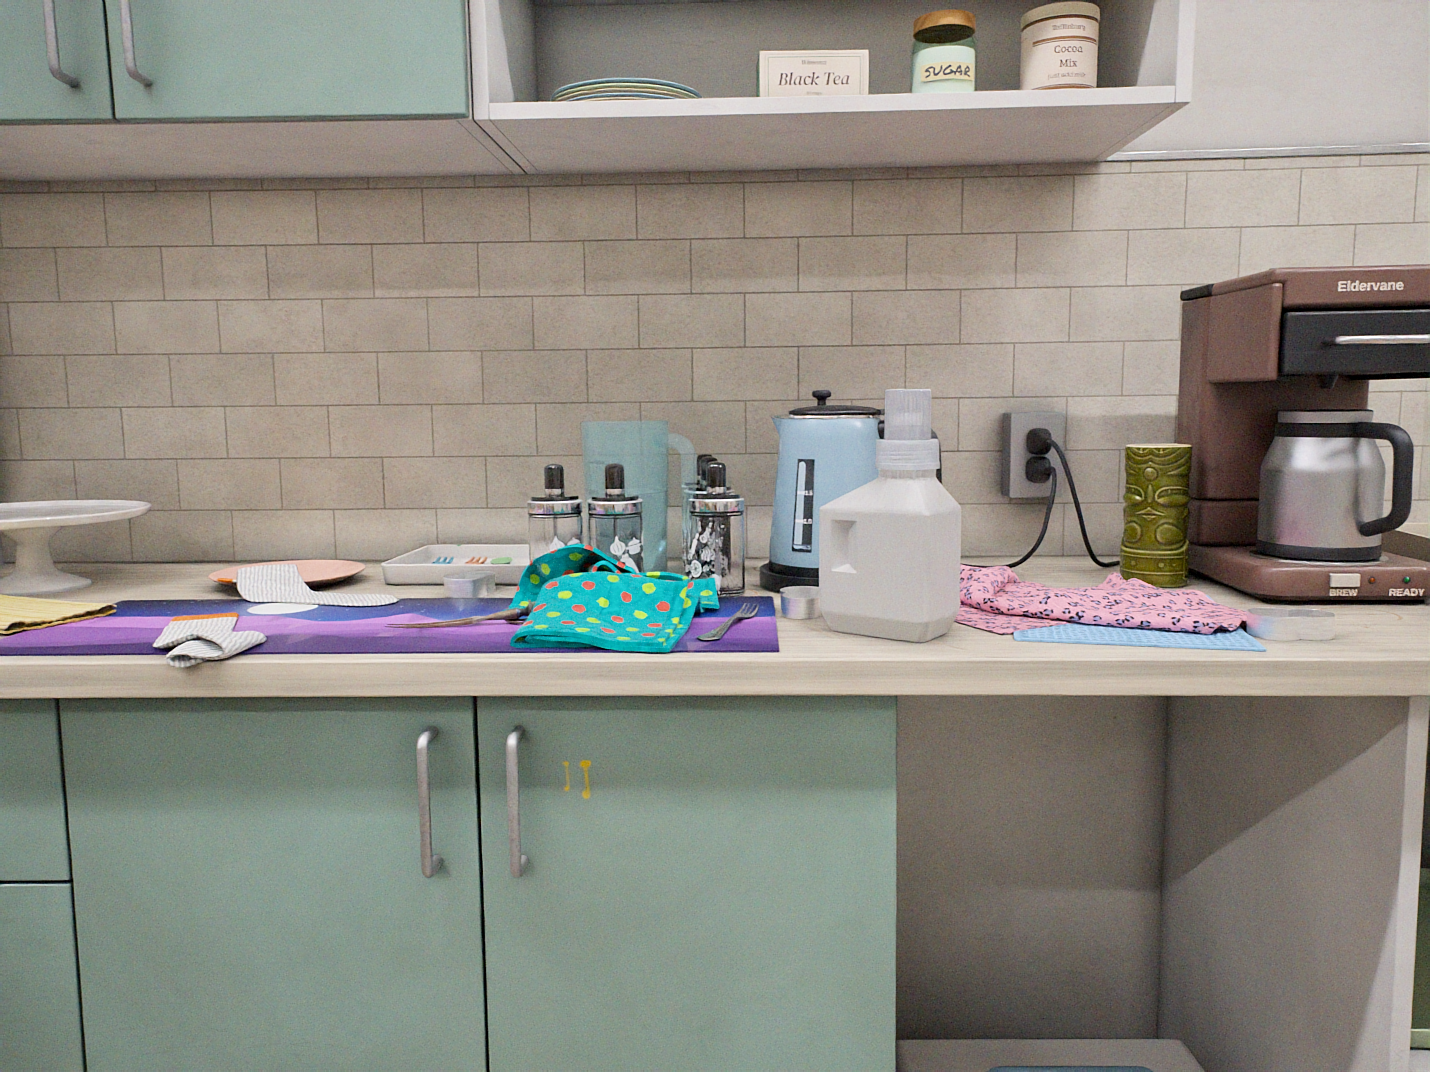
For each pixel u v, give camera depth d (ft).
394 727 3.408
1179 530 4.314
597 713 3.379
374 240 5.120
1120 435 5.099
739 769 3.383
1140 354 5.051
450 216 5.093
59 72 3.942
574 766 3.402
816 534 4.228
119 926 3.522
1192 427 4.534
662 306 5.106
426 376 5.187
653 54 4.972
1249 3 4.878
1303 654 3.220
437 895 3.470
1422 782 3.370
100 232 5.164
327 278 5.149
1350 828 3.680
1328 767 3.812
